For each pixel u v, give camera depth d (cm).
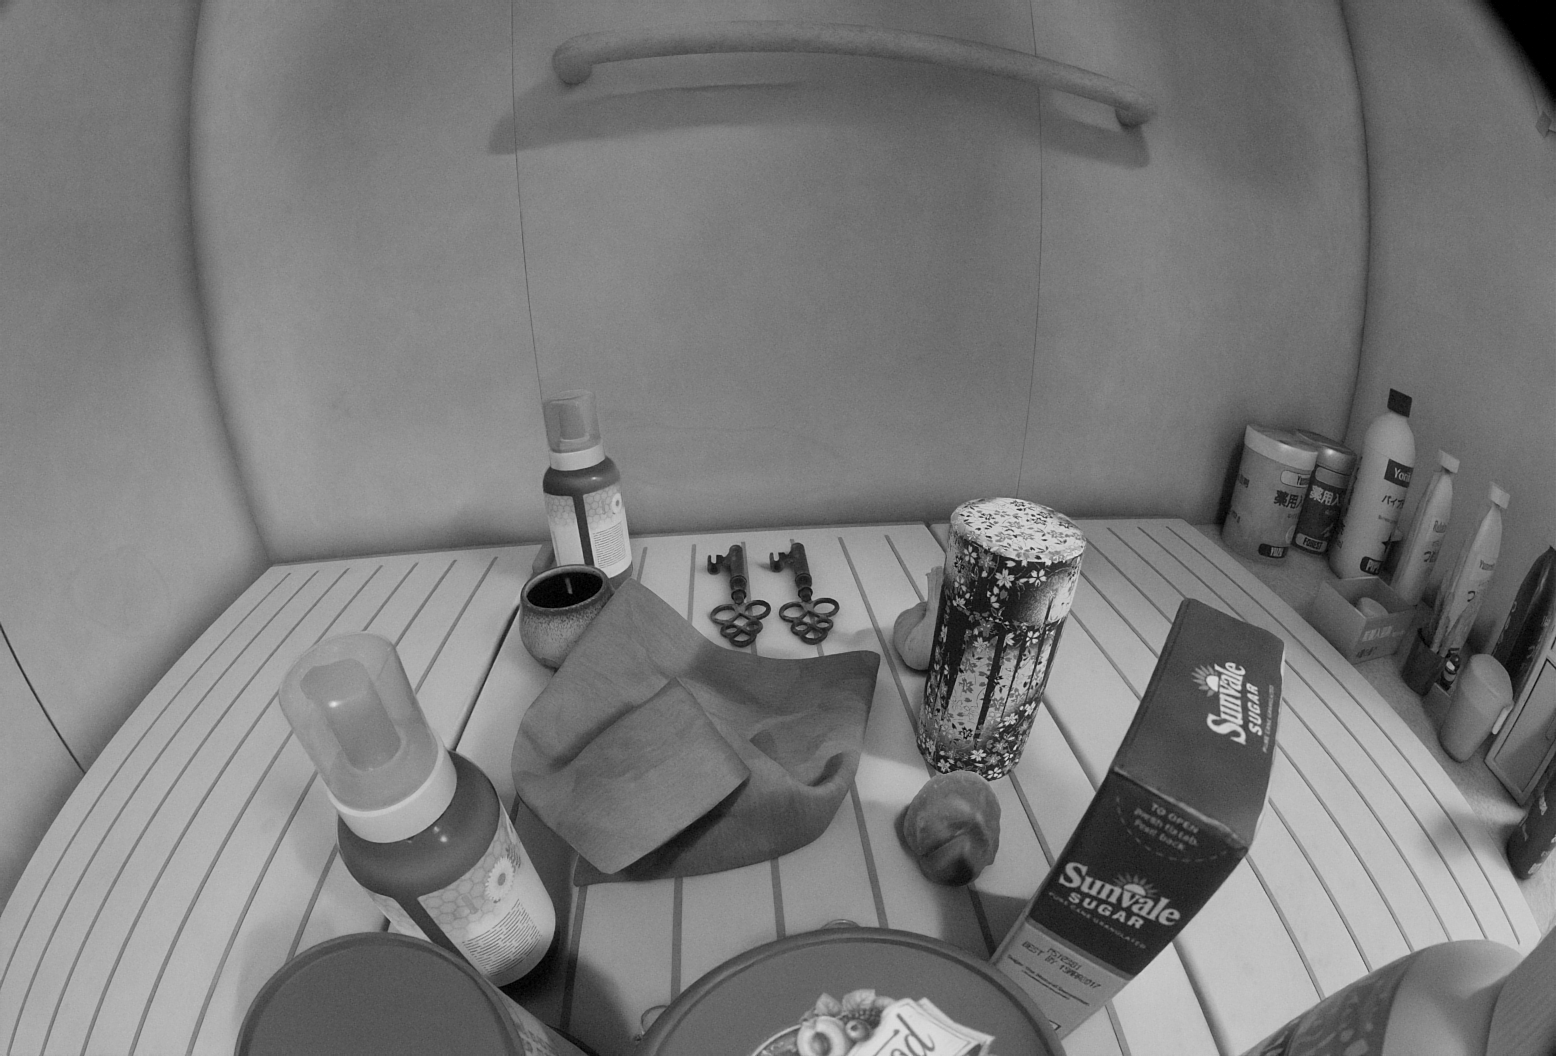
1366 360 48.6
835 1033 11.3
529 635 39.8
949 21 36.2
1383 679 33.0
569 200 45.3
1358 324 47.3
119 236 28.9
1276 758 28.1
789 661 41.3
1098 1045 16.8
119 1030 12.3
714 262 49.0
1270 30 27.6
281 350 49.2
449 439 56.1
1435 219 25.4
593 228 46.8
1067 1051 17.0
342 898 24.4
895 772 32.5
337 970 12.0
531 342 51.8
